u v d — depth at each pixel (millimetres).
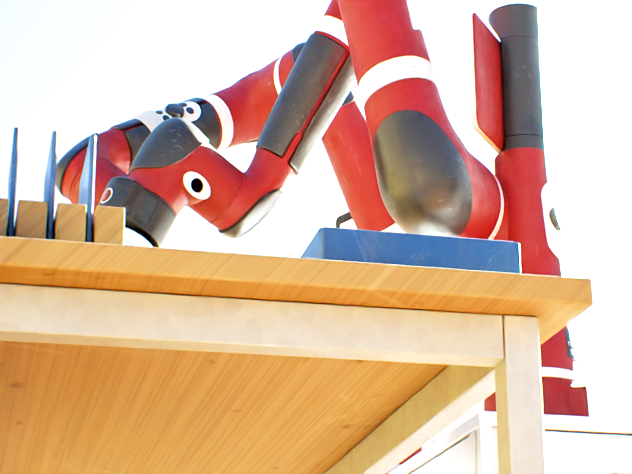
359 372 1600
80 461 1978
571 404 2027
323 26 2292
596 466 1867
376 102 2031
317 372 1596
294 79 2271
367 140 2493
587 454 1859
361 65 2063
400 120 2005
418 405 1673
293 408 1740
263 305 1353
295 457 1990
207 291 1332
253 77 2574
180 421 1785
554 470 2092
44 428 1800
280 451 1953
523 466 1375
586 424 1868
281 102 2267
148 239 2139
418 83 2029
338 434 1871
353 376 1615
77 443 1879
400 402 1727
